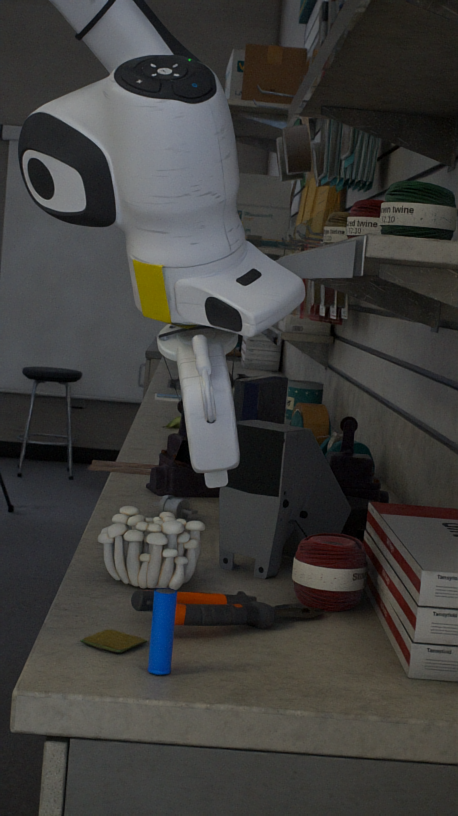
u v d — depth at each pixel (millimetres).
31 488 6155
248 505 1256
